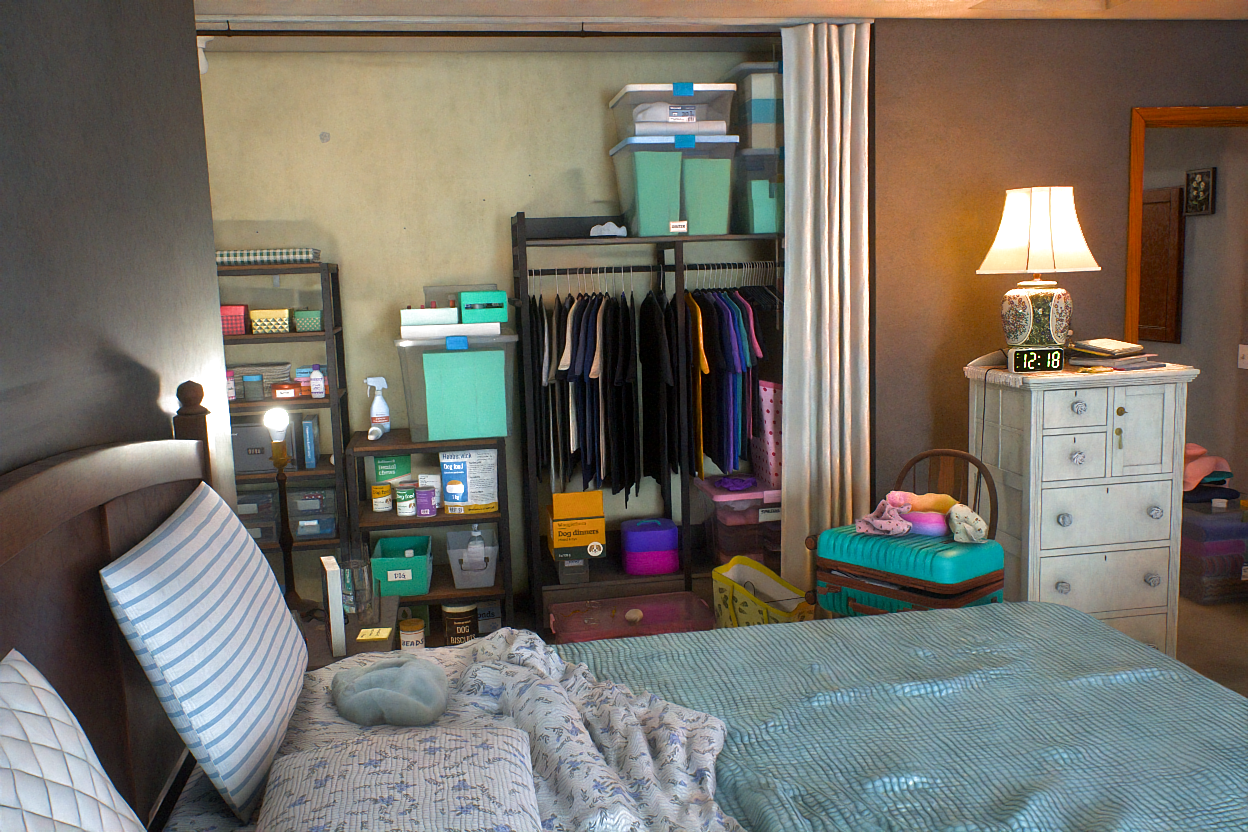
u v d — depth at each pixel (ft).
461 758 5.113
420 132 14.627
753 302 15.745
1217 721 6.476
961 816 5.486
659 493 15.889
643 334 15.188
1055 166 14.033
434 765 5.034
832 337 13.797
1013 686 7.106
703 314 14.431
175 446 6.816
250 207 14.383
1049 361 11.575
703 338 14.495
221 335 9.469
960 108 13.707
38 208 5.344
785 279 13.708
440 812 4.569
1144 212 18.691
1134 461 11.590
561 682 7.129
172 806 6.346
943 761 6.090
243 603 6.170
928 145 13.700
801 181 13.399
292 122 14.331
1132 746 6.184
